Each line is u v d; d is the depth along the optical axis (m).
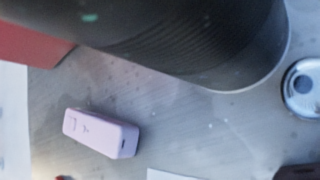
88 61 0.289
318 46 0.143
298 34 0.152
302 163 0.139
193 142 0.190
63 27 0.062
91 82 0.279
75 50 0.311
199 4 0.066
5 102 0.547
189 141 0.192
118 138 0.203
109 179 0.240
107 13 0.058
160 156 0.207
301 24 0.151
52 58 0.311
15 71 0.529
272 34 0.115
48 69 0.332
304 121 0.143
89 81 0.282
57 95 0.323
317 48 0.143
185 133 0.195
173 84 0.209
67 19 0.057
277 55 0.142
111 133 0.208
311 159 0.136
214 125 0.181
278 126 0.153
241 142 0.167
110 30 0.066
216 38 0.087
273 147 0.153
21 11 0.051
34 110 0.362
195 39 0.082
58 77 0.328
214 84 0.146
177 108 0.204
